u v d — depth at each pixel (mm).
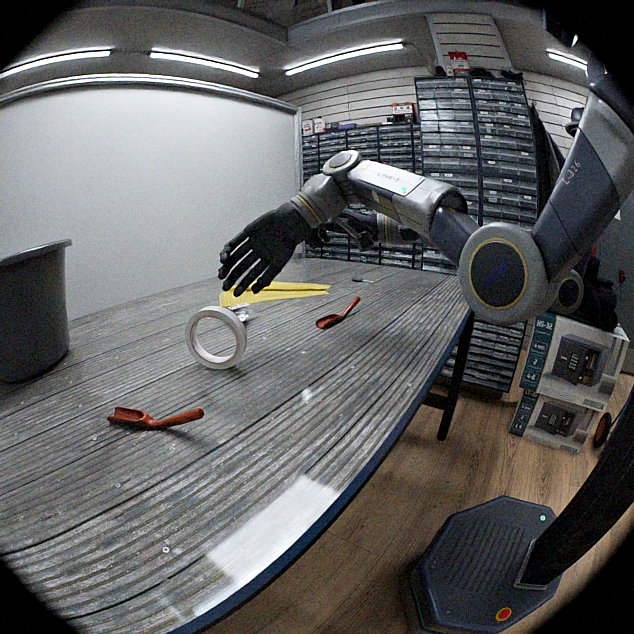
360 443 306
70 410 331
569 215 151
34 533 119
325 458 287
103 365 469
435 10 879
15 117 339
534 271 185
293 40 1542
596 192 121
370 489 1039
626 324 1287
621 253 1214
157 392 400
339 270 1186
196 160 956
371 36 1407
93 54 927
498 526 543
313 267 1258
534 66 1047
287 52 1725
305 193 423
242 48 1580
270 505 230
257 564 169
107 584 112
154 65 1520
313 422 345
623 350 663
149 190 847
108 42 899
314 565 722
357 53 1678
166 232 940
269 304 789
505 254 205
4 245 477
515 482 900
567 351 899
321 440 314
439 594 396
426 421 1409
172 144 859
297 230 438
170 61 1538
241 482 255
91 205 697
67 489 198
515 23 618
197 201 1009
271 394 403
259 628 468
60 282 450
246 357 509
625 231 1126
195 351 464
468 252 241
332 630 463
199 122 911
